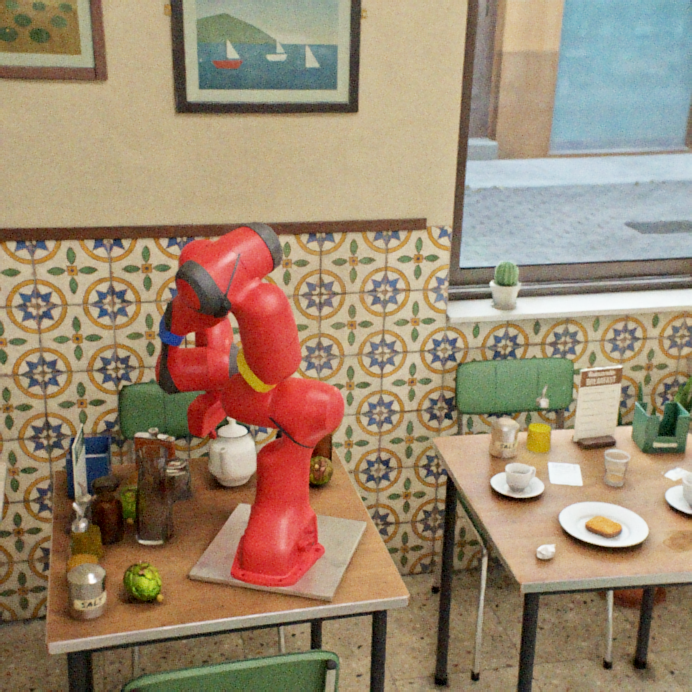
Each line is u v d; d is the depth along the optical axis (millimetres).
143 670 3080
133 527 2359
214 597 2114
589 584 2220
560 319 3346
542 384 3207
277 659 1827
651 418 2742
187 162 2919
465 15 2947
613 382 2775
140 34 2781
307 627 3278
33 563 3241
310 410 2082
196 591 2132
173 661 3118
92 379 3077
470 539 3565
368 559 2254
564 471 2662
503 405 3201
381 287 3174
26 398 3055
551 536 2366
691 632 3326
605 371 2755
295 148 2970
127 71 2805
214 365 2268
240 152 2940
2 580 3238
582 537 2330
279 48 2857
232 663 1814
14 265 2916
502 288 3265
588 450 2780
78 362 3050
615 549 2325
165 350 2204
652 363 3477
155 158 2897
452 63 2985
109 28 2761
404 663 3129
